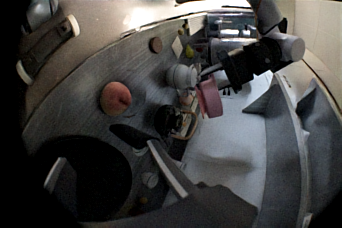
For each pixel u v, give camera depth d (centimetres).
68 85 11.8
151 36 36.6
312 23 109.7
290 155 22.7
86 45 61.8
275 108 46.9
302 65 103.0
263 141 50.1
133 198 23.0
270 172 31.1
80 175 9.2
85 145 13.8
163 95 48.5
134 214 19.0
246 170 39.8
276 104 46.4
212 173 42.5
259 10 17.8
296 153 19.9
